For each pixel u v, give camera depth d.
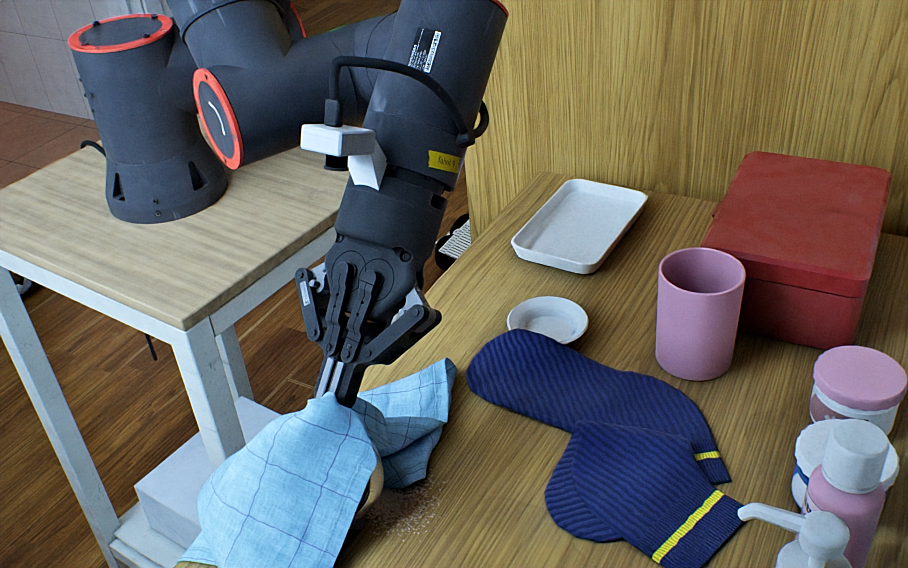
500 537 0.657
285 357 2.059
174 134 1.050
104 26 1.039
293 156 1.197
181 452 1.480
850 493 0.518
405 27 0.636
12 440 1.907
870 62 0.902
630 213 1.003
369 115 0.643
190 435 1.874
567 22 1.042
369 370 0.824
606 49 1.036
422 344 0.849
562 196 1.031
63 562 1.629
